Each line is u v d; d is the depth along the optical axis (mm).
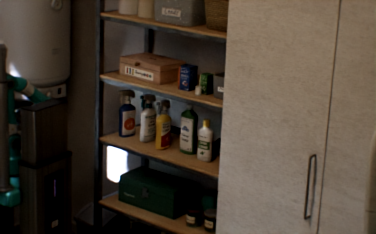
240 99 3256
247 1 3137
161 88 3828
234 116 3294
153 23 3742
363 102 2905
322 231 3133
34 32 4202
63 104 3648
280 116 3148
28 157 3570
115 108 4598
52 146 3638
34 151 3543
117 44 4484
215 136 4165
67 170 3744
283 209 3231
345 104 2953
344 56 2916
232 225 3421
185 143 3928
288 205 3211
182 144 3944
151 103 4409
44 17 4202
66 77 4425
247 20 3155
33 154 3549
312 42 2989
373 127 2899
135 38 4386
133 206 4192
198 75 4124
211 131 3802
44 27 4217
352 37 2880
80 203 4968
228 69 3264
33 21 4184
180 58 4209
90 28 4595
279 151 3185
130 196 4196
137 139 4137
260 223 3321
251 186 3312
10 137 3715
